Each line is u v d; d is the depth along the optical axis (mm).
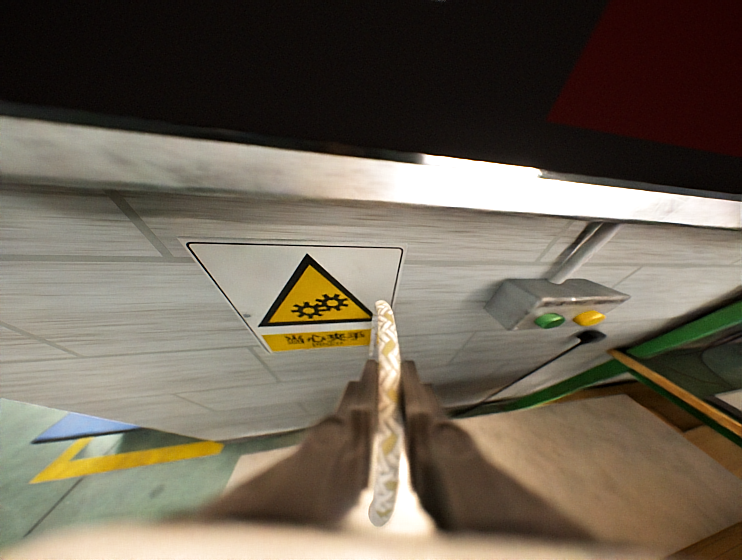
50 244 127
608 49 60
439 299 235
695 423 726
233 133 62
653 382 441
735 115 79
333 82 57
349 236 154
